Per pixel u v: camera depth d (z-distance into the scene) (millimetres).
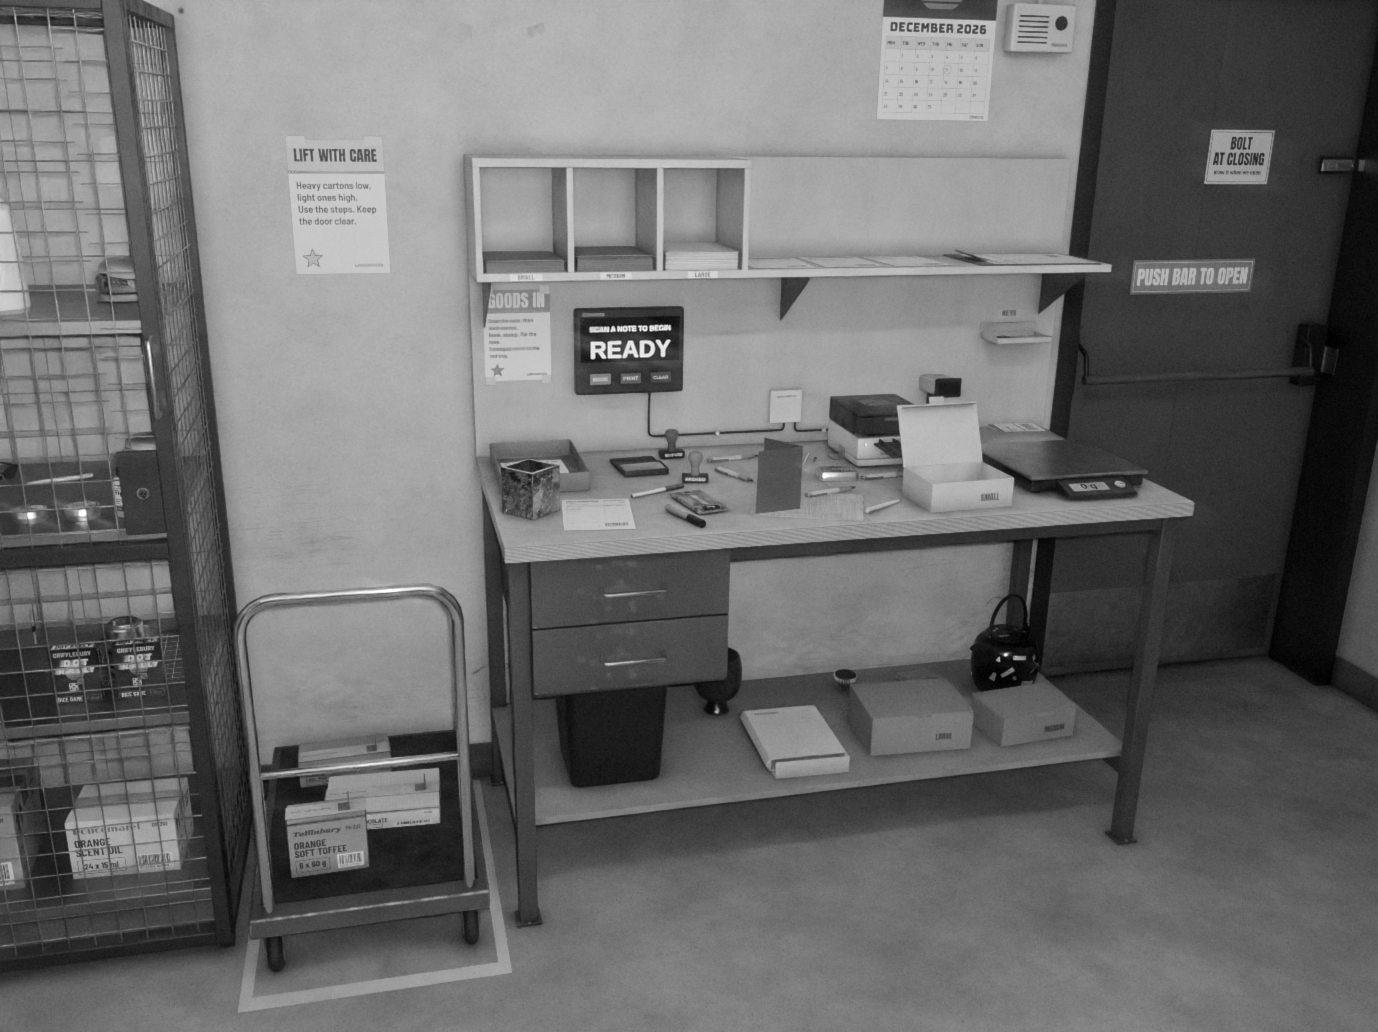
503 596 3215
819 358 3200
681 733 3125
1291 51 3522
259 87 2714
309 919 2507
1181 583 4000
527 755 2619
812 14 2951
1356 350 3717
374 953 2645
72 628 2920
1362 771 3452
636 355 3009
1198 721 3725
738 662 3178
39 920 2519
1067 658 3982
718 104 2963
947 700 3093
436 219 2888
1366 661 3839
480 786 3304
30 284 2724
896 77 3045
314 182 2799
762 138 3013
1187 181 3568
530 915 2742
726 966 2622
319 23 2704
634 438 3146
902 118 3080
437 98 2808
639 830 3113
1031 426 3268
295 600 2297
